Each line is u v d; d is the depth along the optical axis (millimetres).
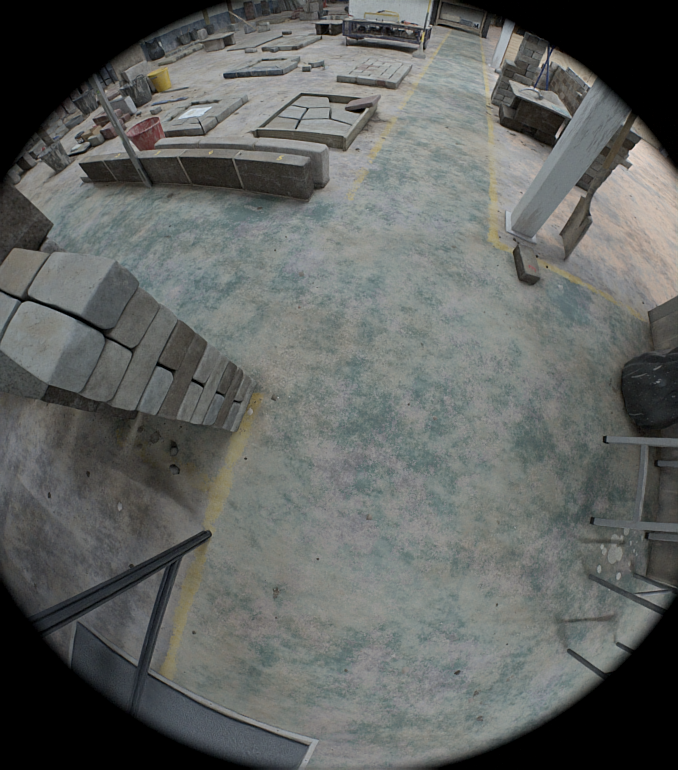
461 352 1016
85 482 844
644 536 766
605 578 729
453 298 1089
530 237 1212
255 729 569
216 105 1632
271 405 952
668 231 1424
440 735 564
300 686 650
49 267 292
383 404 955
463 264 1147
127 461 879
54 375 246
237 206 1263
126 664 616
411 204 1265
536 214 1068
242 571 781
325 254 1151
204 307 1073
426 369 994
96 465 868
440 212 1252
